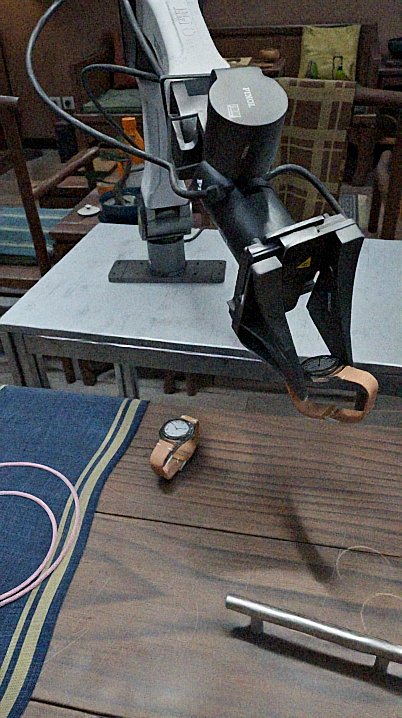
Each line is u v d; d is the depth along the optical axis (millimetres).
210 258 1009
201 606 486
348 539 535
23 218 2033
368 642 420
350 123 1315
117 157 1601
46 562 524
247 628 468
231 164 418
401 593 488
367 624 467
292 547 531
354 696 422
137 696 429
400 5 3552
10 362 900
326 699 421
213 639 462
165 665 447
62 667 449
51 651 460
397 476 597
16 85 4352
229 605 452
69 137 4096
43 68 4236
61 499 590
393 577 501
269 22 3755
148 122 734
